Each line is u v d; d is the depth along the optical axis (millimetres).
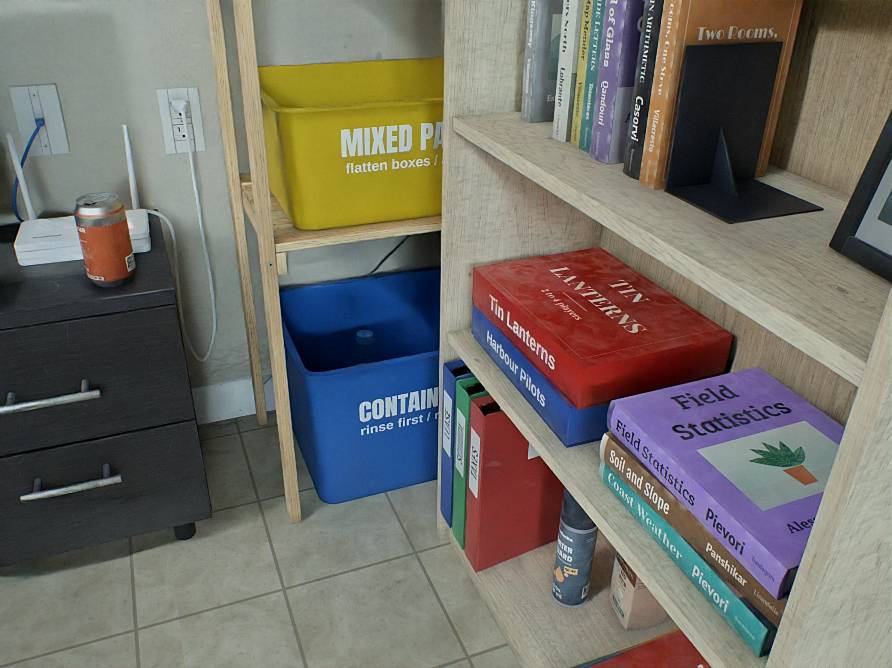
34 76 1245
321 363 1635
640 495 779
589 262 1097
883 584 563
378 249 1627
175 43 1302
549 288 1019
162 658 1129
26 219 1339
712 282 583
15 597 1222
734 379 851
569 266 1083
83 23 1237
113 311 1066
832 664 593
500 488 1126
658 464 743
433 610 1218
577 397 866
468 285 1128
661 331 920
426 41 1463
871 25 694
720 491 685
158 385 1143
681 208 702
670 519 739
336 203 1162
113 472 1180
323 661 1131
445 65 976
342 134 1108
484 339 1091
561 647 1068
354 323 1625
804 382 842
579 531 1058
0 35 1202
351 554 1321
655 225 662
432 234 1660
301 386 1343
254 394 1633
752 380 849
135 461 1186
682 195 727
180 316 1434
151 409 1156
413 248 1658
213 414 1643
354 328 1630
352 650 1149
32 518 1164
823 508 508
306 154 1105
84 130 1310
